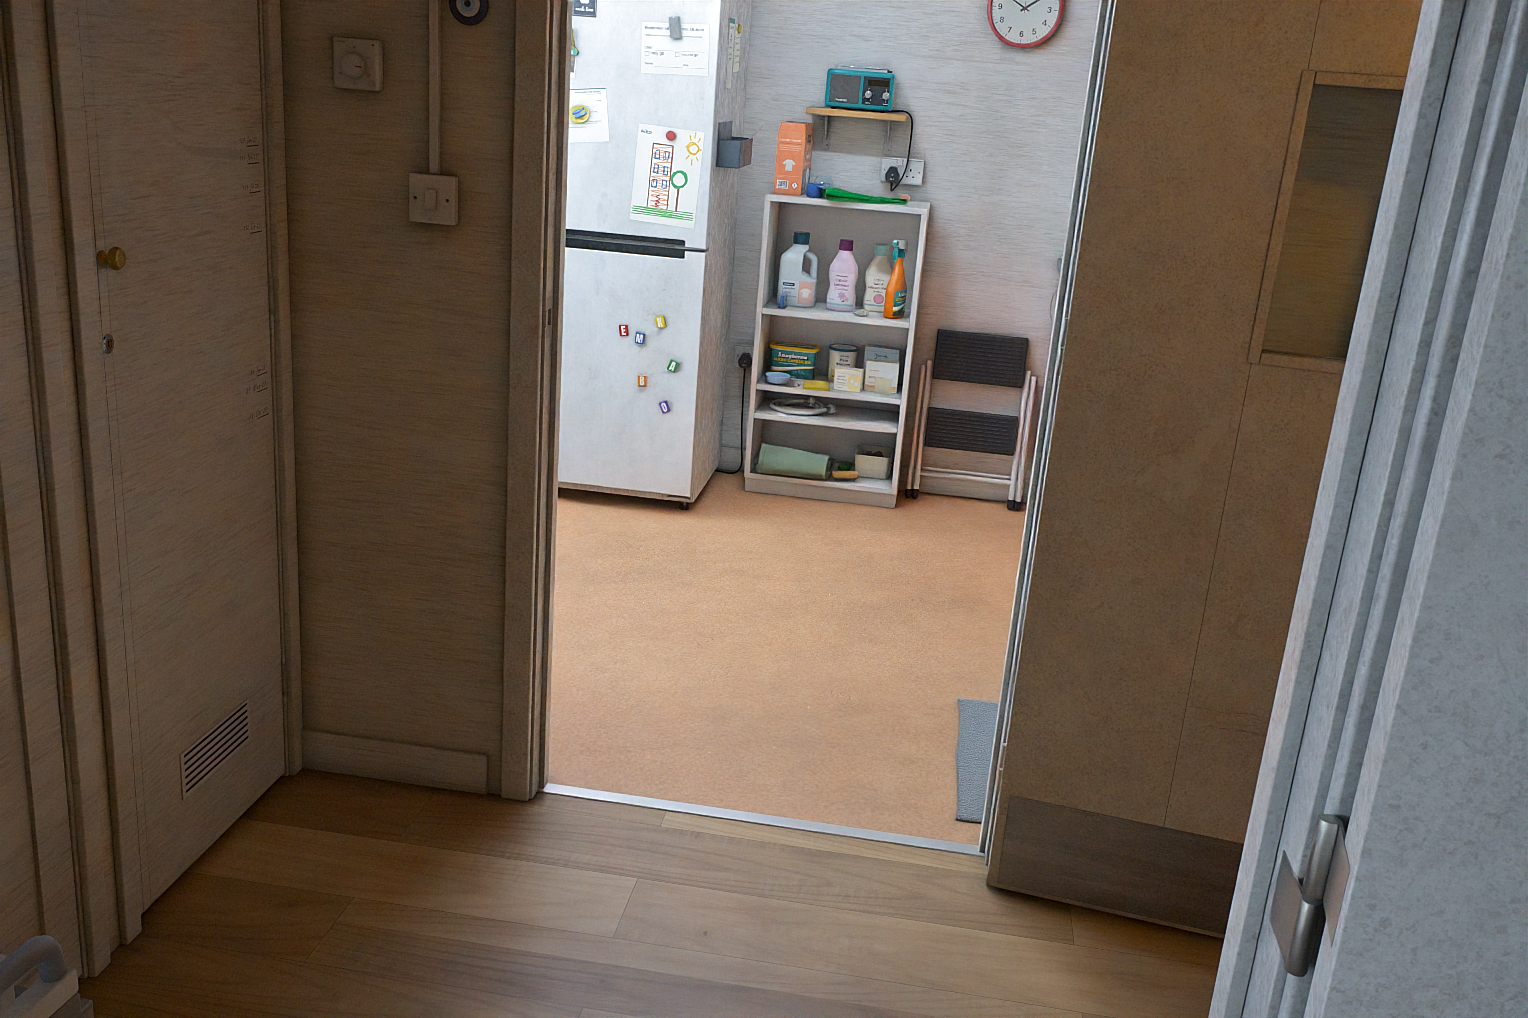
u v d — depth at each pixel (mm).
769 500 4931
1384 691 706
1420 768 684
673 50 4215
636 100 4277
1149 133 2200
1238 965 875
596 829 2756
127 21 2037
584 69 4272
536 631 2732
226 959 2290
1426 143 718
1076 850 2581
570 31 2443
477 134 2457
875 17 4709
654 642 3657
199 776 2501
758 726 3238
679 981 2323
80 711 2093
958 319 4970
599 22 4224
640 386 4549
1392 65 2078
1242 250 2209
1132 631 2434
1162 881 2549
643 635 3696
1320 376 2228
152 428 2224
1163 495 2353
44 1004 1024
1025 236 4849
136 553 2221
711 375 4769
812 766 3073
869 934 2490
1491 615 655
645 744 3112
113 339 2091
